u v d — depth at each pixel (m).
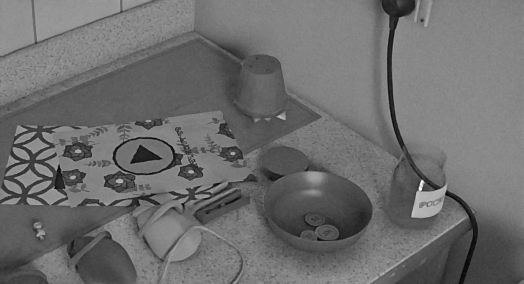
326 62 1.293
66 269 1.043
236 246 1.079
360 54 1.233
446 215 1.143
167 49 1.422
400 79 1.194
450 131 1.162
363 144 1.252
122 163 1.192
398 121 1.229
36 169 1.177
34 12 1.271
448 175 1.197
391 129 1.246
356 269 1.062
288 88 1.383
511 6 1.005
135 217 1.083
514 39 1.022
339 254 1.081
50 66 1.312
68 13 1.312
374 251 1.087
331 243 1.033
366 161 1.222
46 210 1.118
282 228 1.098
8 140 1.225
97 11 1.348
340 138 1.260
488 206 1.163
